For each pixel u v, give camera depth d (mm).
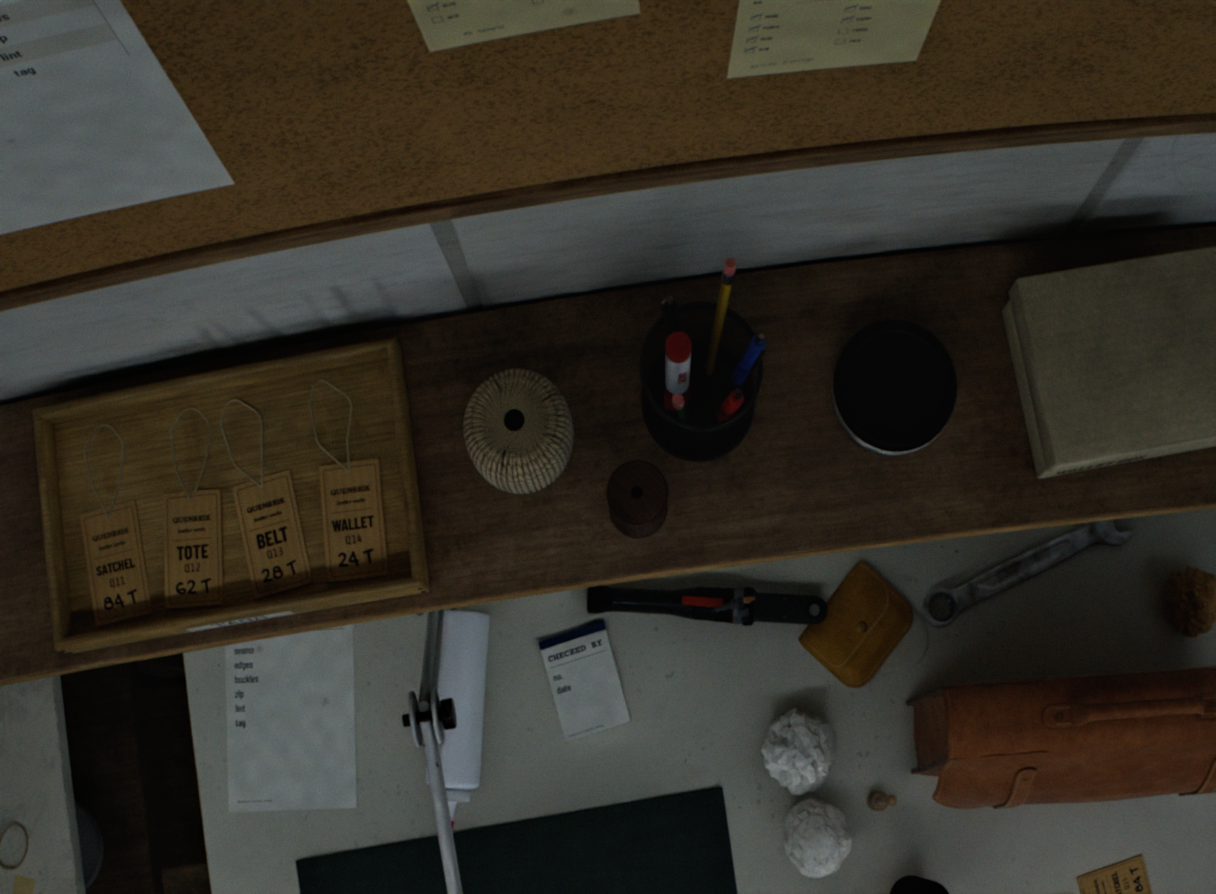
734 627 1674
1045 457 1042
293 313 1050
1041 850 1673
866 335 1056
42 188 740
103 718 1992
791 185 939
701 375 1088
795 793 1658
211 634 1114
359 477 1094
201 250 860
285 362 1072
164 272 874
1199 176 977
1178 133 847
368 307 1064
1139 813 1667
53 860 1635
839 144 843
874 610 1647
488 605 1683
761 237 1029
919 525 1091
